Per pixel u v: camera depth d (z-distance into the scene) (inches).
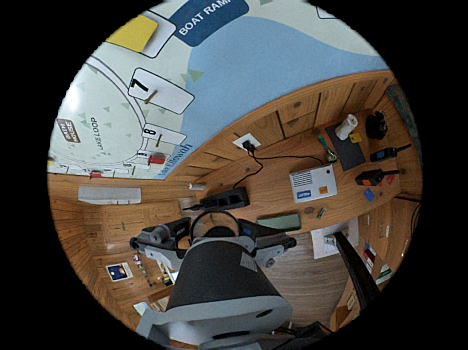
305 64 2.94
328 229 16.25
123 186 15.82
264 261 2.49
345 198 8.97
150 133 6.38
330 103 6.70
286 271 33.59
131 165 9.29
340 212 9.18
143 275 36.76
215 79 4.14
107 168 6.88
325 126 10.98
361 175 6.90
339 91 4.63
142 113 4.29
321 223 10.76
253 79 4.51
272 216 15.51
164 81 3.12
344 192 9.17
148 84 2.77
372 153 5.97
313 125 11.62
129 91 2.38
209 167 20.76
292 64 3.18
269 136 13.53
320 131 11.56
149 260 50.55
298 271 30.08
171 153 10.64
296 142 13.97
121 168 8.69
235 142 13.06
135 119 4.36
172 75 3.00
